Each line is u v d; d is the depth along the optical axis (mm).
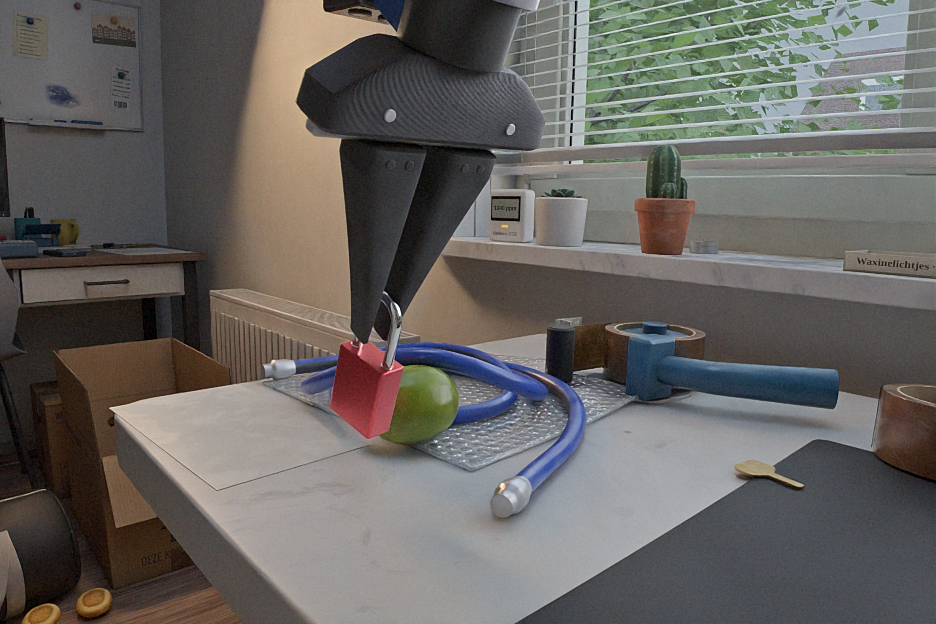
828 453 449
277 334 1456
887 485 393
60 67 2119
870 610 264
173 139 2305
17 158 2082
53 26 2085
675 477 414
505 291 1082
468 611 269
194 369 1757
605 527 346
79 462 1574
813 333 715
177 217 2341
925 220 744
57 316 2234
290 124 1605
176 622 1323
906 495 379
